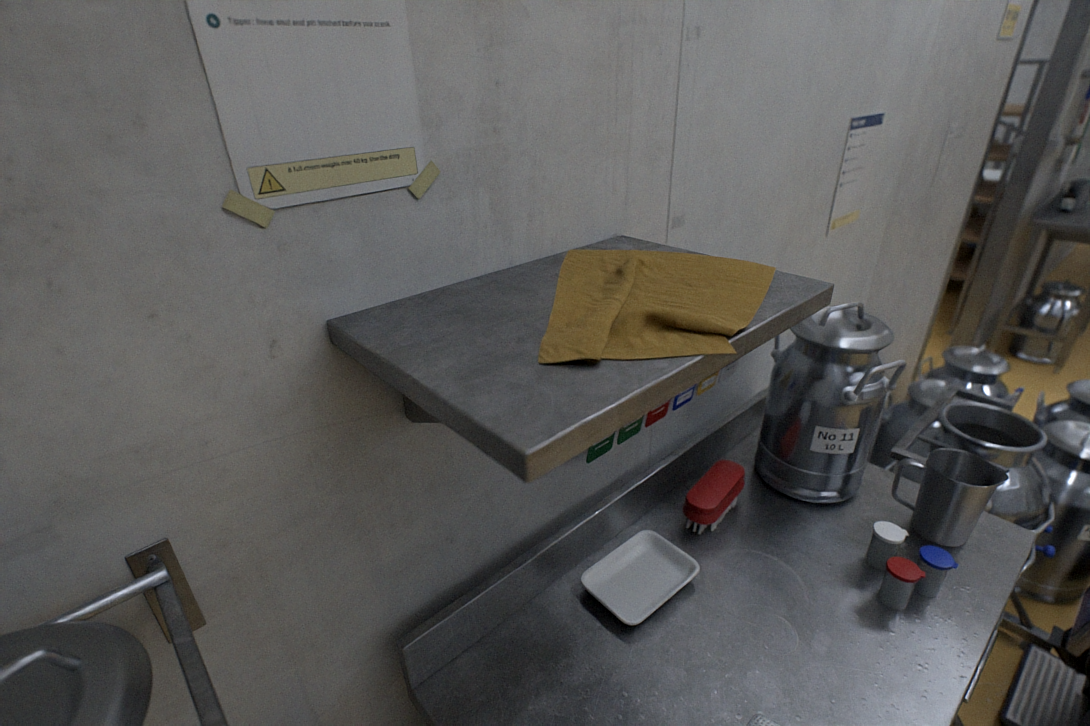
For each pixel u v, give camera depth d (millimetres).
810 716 824
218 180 533
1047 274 5096
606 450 1064
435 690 873
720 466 1222
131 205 495
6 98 423
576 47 762
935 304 2663
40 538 532
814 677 876
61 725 436
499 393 490
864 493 1248
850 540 1126
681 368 524
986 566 1059
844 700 843
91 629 501
